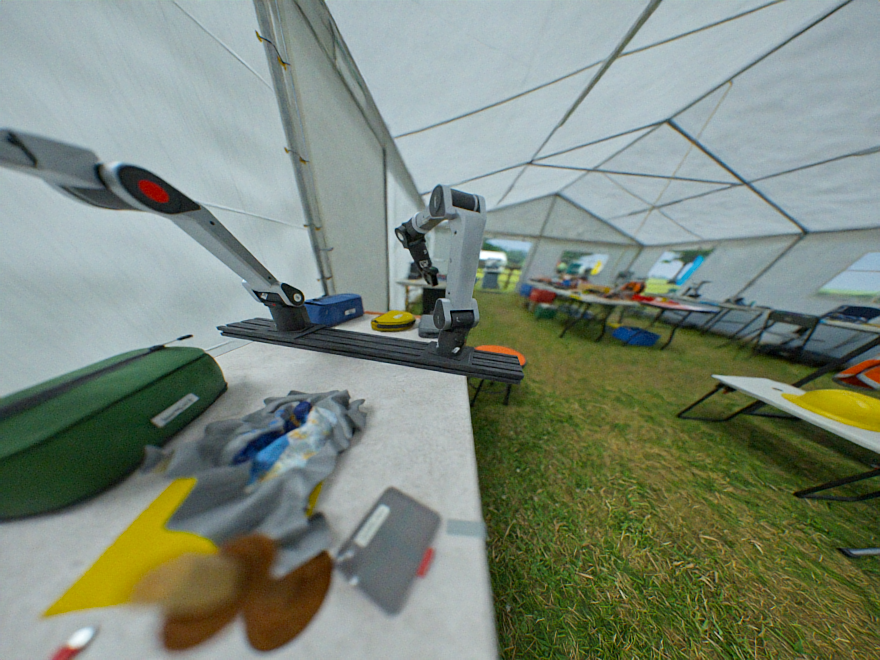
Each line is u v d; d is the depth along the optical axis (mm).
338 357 522
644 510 790
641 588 587
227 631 83
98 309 385
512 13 977
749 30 1411
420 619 155
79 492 192
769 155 2362
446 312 418
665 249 4977
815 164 2206
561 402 1405
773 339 3195
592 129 2324
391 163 1700
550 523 727
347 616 153
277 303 501
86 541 177
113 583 157
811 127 1981
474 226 350
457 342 470
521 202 5188
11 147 180
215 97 506
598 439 1119
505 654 474
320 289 1041
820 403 900
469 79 1280
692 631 529
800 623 559
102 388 220
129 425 224
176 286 491
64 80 319
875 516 855
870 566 693
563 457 990
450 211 344
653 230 4804
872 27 1387
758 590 613
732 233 3790
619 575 608
